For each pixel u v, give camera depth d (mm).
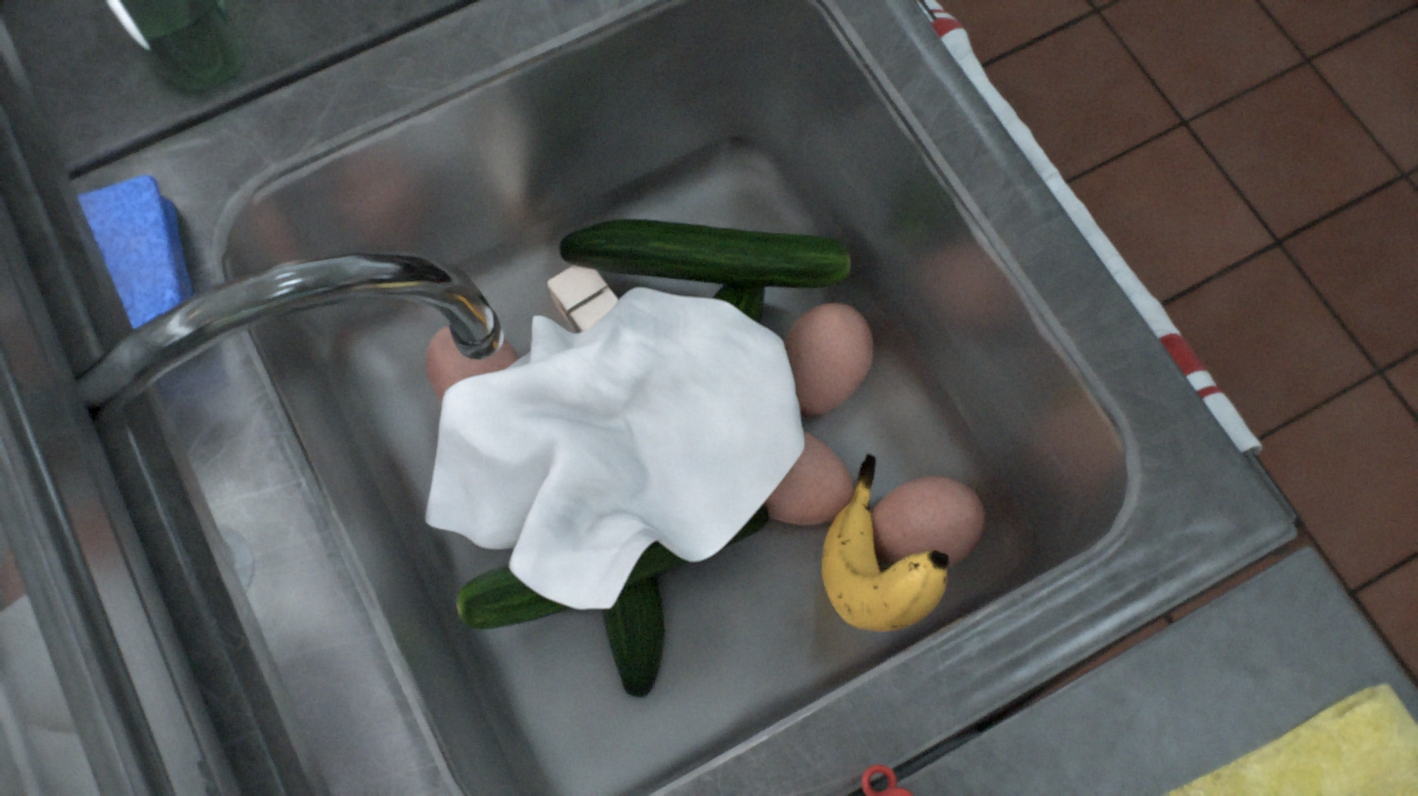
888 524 842
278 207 786
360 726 648
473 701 806
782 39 861
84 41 785
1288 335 1646
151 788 369
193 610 465
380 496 859
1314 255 1684
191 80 757
